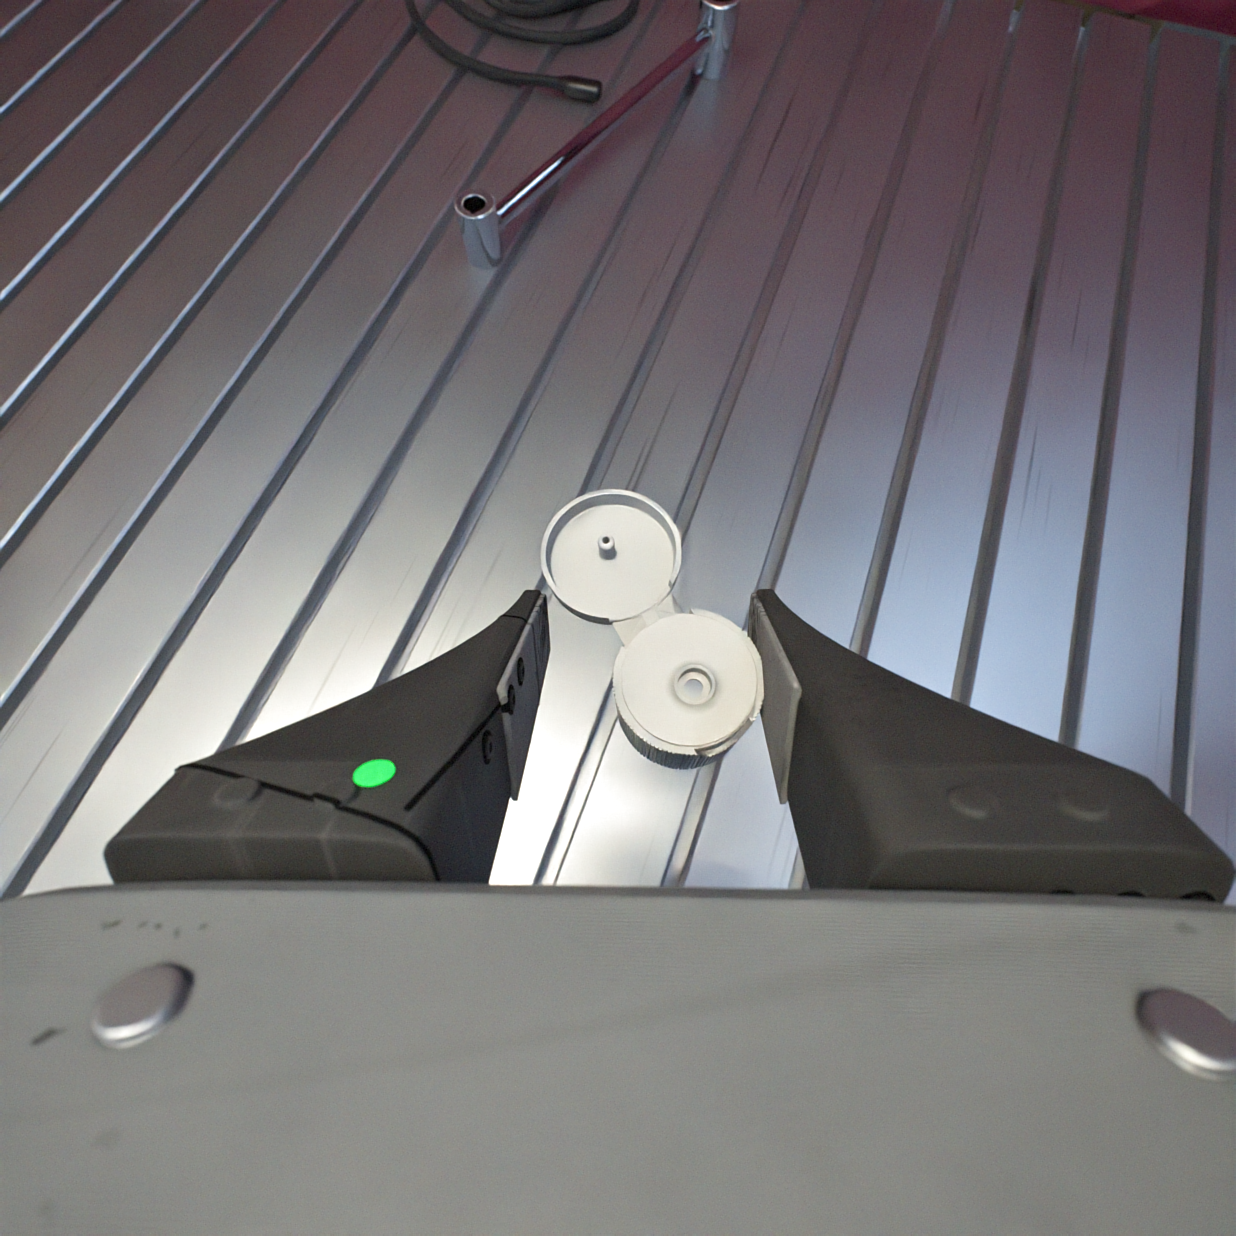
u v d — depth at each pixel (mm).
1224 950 51
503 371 421
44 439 394
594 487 407
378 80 527
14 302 429
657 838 325
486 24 535
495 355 425
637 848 323
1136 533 393
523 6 540
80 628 354
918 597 374
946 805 68
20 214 456
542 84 509
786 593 373
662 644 122
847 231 472
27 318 425
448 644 357
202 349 420
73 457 392
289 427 402
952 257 483
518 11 542
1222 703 357
